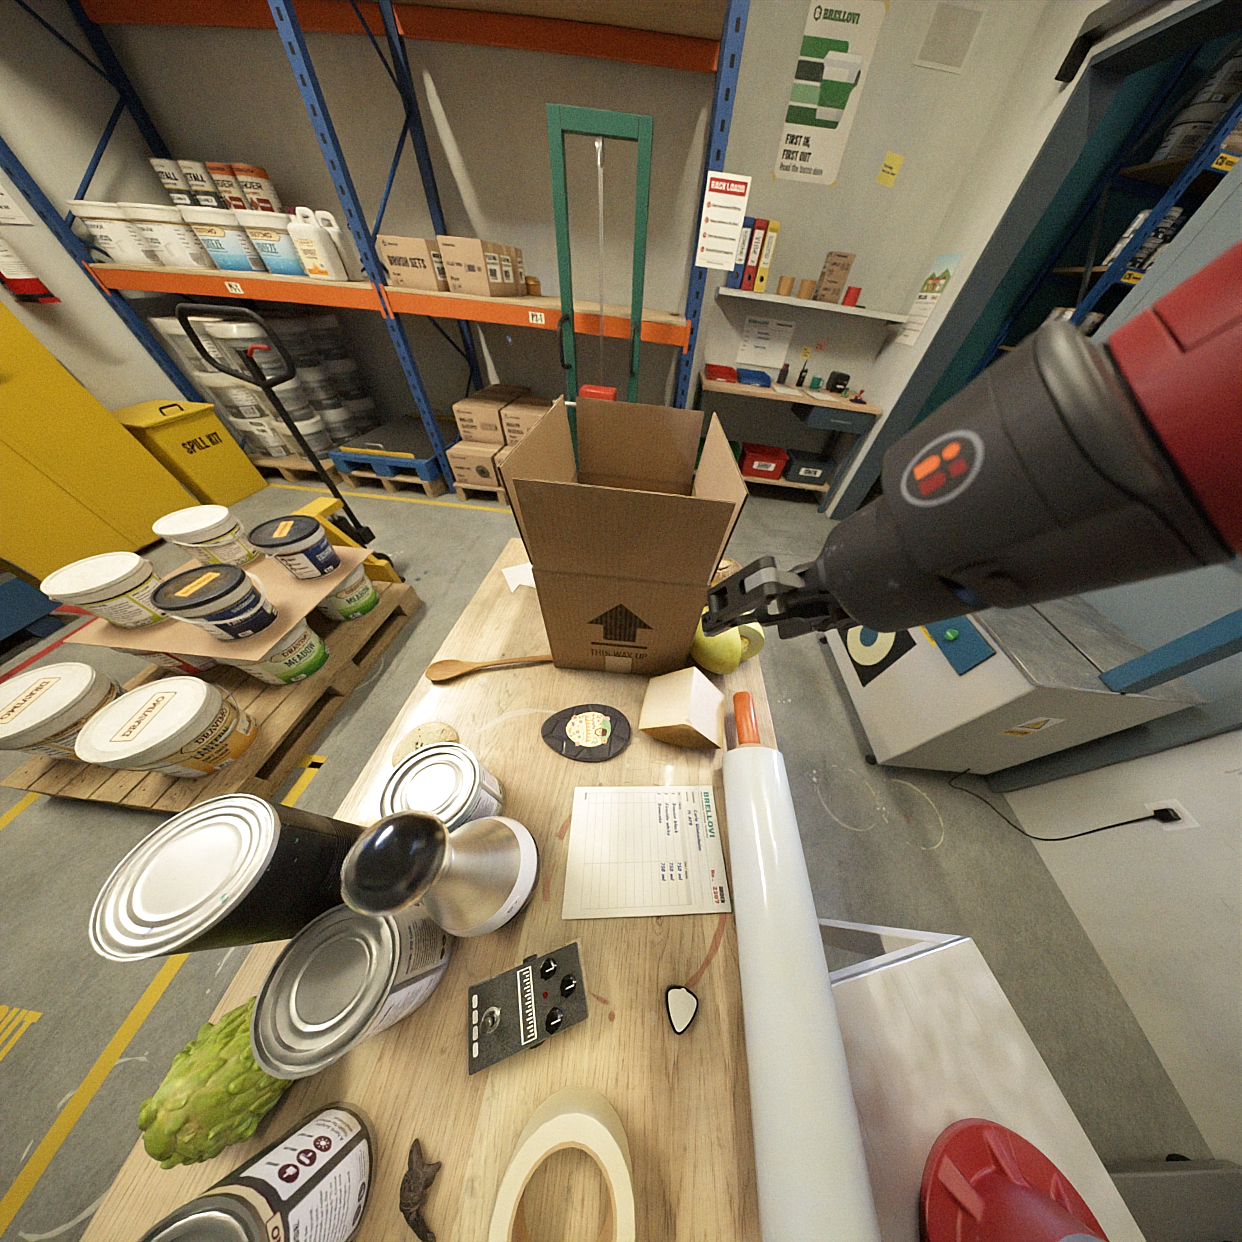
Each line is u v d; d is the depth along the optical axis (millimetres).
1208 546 81
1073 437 75
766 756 416
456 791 333
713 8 1369
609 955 341
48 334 1672
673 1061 296
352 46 1684
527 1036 278
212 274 1734
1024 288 2212
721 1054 301
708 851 411
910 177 1905
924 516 106
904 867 1171
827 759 1429
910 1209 284
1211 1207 621
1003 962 1009
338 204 2150
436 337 2702
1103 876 1055
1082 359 75
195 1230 163
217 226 1632
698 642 555
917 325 2166
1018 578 111
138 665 1411
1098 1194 293
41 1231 567
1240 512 73
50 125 1551
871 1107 325
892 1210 283
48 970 799
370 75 1755
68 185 1645
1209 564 87
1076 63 1297
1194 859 878
